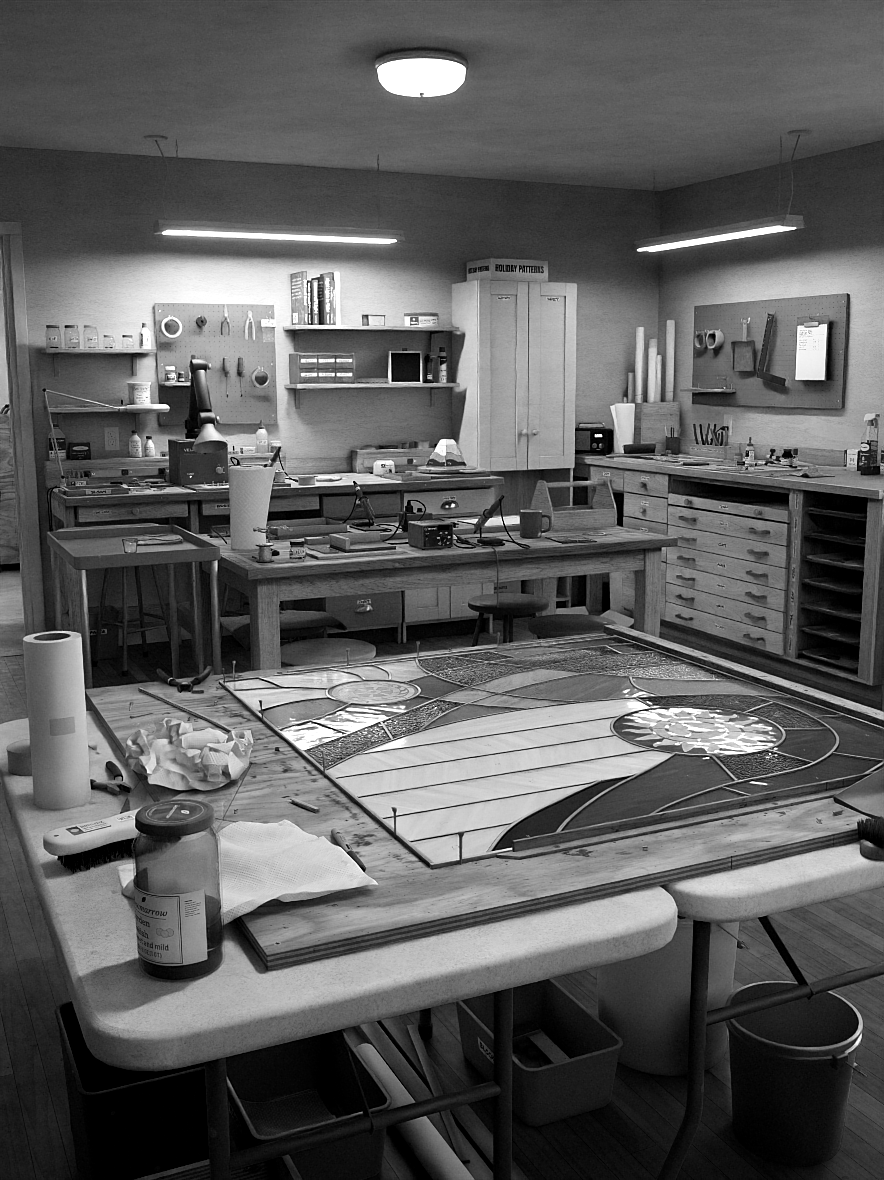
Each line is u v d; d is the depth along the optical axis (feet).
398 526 14.183
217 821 5.444
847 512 17.192
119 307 19.521
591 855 5.036
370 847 5.136
